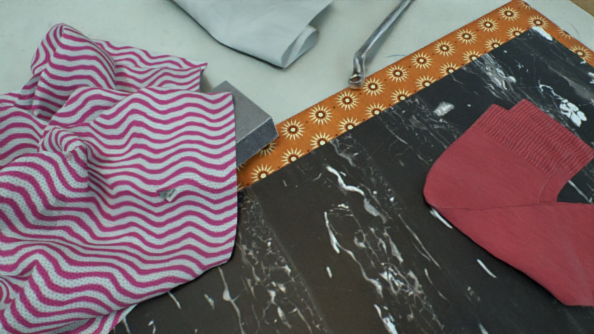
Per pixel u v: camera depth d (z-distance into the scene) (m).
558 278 0.238
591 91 0.326
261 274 0.261
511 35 0.364
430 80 0.341
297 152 0.310
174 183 0.255
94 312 0.237
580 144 0.299
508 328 0.240
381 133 0.313
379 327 0.243
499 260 0.260
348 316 0.246
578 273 0.246
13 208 0.231
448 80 0.338
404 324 0.243
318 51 0.364
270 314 0.249
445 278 0.256
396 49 0.362
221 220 0.273
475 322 0.242
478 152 0.296
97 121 0.281
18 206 0.233
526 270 0.245
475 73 0.340
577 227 0.264
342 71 0.351
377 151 0.305
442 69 0.347
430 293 0.251
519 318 0.242
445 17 0.381
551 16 0.376
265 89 0.344
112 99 0.295
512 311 0.244
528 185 0.280
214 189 0.262
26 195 0.234
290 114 0.330
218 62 0.362
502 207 0.264
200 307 0.252
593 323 0.239
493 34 0.366
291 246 0.270
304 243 0.271
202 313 0.250
